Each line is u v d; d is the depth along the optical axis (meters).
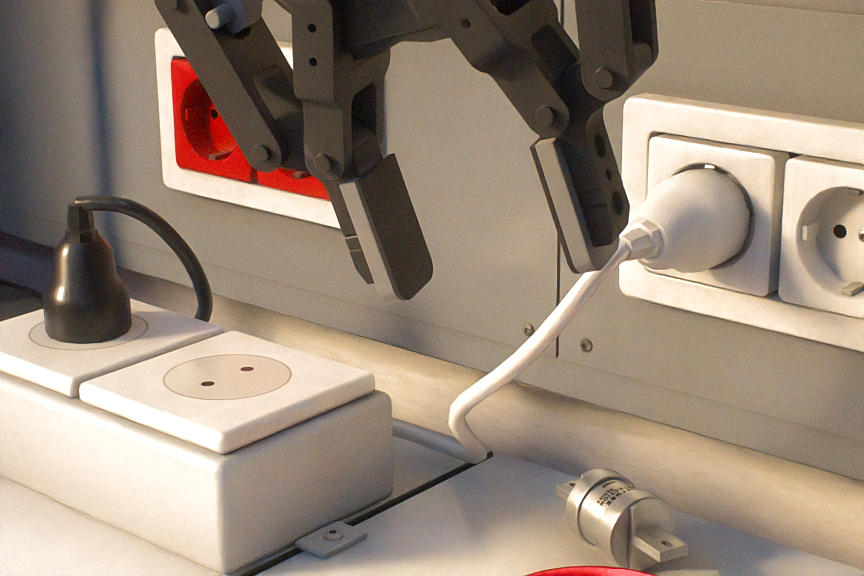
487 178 0.691
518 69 0.410
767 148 0.590
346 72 0.434
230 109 0.452
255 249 0.799
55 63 0.871
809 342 0.607
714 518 0.742
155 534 0.629
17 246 1.058
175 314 0.727
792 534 0.716
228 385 0.643
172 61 0.790
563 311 0.565
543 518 0.652
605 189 0.421
